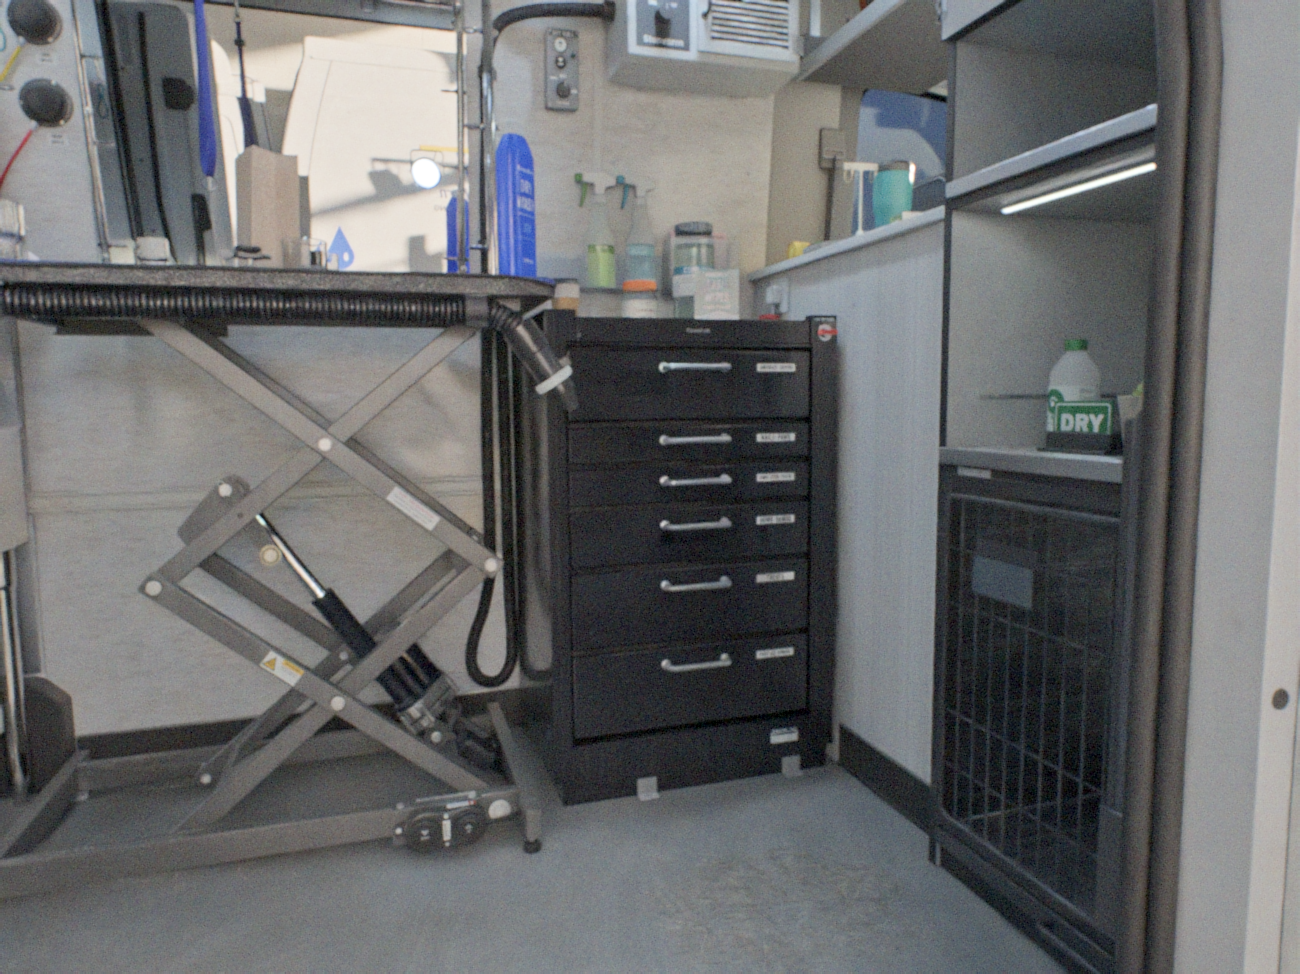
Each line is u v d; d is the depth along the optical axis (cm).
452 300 139.3
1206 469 53.3
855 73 201.0
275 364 187.8
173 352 181.5
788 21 186.8
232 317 130.6
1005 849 137.8
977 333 138.2
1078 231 142.4
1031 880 121.5
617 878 143.0
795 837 155.7
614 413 164.1
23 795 171.1
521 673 203.1
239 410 186.4
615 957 122.8
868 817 162.8
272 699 194.1
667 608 171.2
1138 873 57.6
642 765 172.4
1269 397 49.3
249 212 164.4
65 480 177.7
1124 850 58.5
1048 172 115.0
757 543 176.0
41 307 121.7
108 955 124.4
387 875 144.6
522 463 188.8
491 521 201.5
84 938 128.4
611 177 197.5
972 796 146.6
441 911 134.3
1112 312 146.1
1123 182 117.9
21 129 166.3
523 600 195.5
